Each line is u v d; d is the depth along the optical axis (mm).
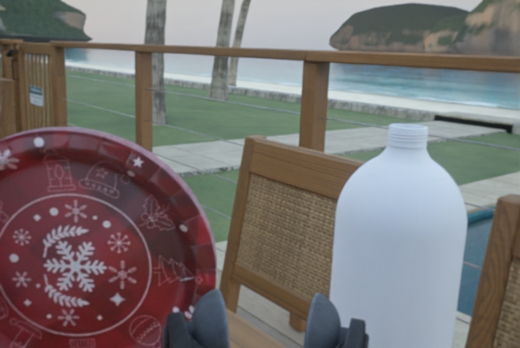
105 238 425
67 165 410
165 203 413
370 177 319
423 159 320
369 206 310
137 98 2837
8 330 439
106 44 3029
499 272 671
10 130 4909
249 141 1068
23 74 4428
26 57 4318
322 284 906
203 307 232
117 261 429
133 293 436
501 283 669
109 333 443
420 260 304
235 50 2113
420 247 302
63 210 418
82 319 439
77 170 411
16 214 417
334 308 238
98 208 419
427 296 309
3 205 415
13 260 425
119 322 441
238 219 1078
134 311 440
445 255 308
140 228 424
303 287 938
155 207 420
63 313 438
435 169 318
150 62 2805
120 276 432
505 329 667
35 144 391
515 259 663
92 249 426
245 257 1062
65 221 420
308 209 942
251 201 1060
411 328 312
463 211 317
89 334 443
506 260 666
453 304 324
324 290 902
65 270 429
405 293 308
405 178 309
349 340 218
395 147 323
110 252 427
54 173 411
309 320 226
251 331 562
